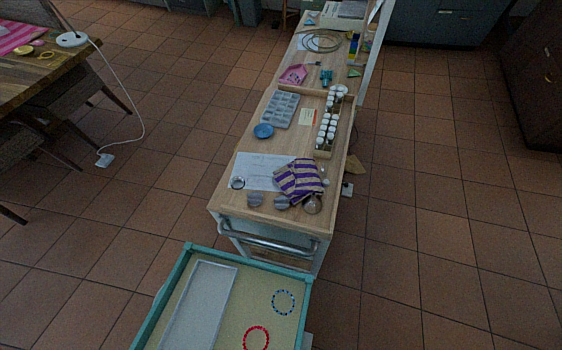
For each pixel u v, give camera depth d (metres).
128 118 2.273
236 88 2.517
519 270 1.522
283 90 1.141
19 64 1.432
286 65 1.370
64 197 1.824
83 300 1.456
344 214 1.717
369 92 2.456
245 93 2.473
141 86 2.527
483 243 1.607
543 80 1.965
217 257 0.724
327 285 1.465
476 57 2.719
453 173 1.903
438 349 1.310
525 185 1.841
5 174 1.940
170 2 3.310
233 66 2.731
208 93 2.473
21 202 1.809
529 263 1.545
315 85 1.270
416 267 1.522
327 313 1.388
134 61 2.763
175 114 2.304
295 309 0.648
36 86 1.356
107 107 2.352
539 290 1.467
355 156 2.003
